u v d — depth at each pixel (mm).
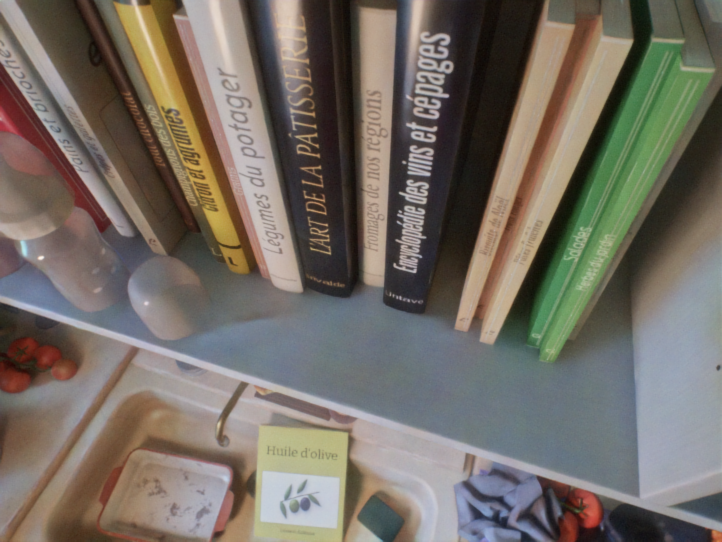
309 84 221
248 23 207
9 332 1111
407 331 365
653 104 181
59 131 327
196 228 422
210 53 217
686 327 285
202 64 233
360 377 341
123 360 1086
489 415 323
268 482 970
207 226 363
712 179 298
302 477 966
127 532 966
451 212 428
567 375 341
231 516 1009
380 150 269
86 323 369
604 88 175
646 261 369
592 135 246
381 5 214
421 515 1003
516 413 324
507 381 339
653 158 189
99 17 265
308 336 362
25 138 333
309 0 189
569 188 291
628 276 399
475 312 366
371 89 238
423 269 321
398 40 196
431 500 927
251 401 1011
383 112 248
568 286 285
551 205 229
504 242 291
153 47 231
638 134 193
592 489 302
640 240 392
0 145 355
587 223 240
